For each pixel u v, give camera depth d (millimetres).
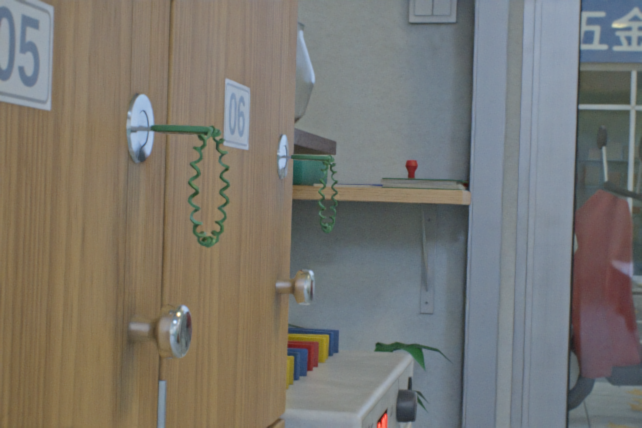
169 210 600
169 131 536
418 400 1983
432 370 2119
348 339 2147
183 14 613
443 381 2116
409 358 1291
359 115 2143
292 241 2166
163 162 588
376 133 2137
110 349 523
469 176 2107
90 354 500
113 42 514
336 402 977
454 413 2112
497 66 2012
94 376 505
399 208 2130
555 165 2142
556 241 2142
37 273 444
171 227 604
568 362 2150
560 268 2141
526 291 2134
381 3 2135
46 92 446
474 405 2019
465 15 2108
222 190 570
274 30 820
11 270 422
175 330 535
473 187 2019
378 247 2137
